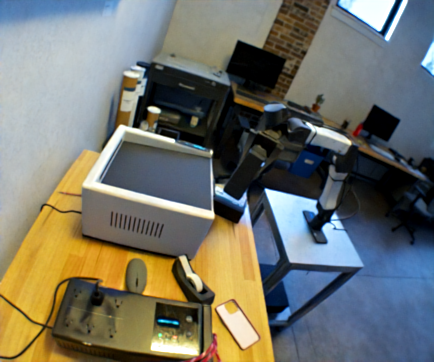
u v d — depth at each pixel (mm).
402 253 2679
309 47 2822
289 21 2552
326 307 1699
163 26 2249
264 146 735
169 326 499
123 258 698
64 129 819
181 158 882
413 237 2926
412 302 2008
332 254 1018
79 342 398
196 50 2818
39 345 415
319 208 1057
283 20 2547
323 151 3552
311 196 2960
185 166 849
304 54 2783
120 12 955
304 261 929
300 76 3049
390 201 3860
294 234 1041
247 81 2818
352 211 3047
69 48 646
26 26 400
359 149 2804
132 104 1347
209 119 3372
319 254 991
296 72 2918
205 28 2666
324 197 1009
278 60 2620
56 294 525
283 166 2210
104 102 1234
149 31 1714
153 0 1439
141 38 1551
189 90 2421
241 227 989
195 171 841
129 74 1227
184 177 799
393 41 2716
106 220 653
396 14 2546
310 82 3098
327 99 3243
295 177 3201
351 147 822
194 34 2702
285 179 3060
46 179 766
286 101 3122
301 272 1919
